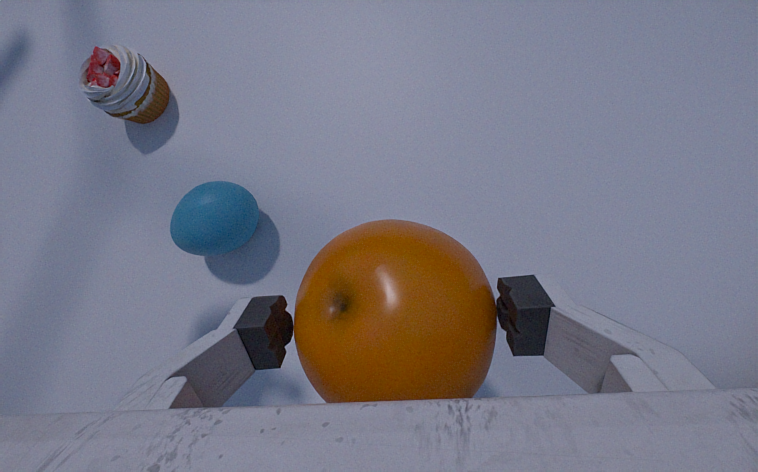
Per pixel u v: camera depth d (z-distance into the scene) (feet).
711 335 0.699
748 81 0.730
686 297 0.715
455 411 0.169
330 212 0.908
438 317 0.268
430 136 0.870
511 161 0.820
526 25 0.845
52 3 1.220
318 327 0.296
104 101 0.948
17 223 1.148
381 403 0.181
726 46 0.746
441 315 0.269
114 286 1.035
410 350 0.259
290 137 0.957
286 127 0.963
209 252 0.834
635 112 0.772
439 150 0.861
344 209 0.900
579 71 0.807
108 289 1.039
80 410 1.016
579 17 0.820
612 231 0.758
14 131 1.196
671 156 0.747
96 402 1.007
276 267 0.925
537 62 0.830
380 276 0.281
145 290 1.010
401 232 0.317
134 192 1.055
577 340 0.250
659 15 0.782
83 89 0.913
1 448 0.186
